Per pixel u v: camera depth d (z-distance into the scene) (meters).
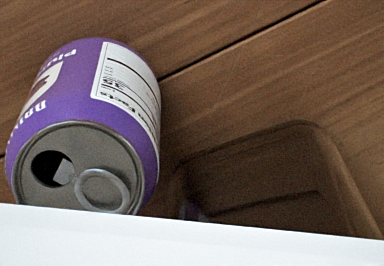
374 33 0.505
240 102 0.517
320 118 0.521
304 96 0.517
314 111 0.520
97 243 0.087
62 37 0.502
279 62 0.509
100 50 0.466
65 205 0.406
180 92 0.514
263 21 0.501
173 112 0.518
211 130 0.522
